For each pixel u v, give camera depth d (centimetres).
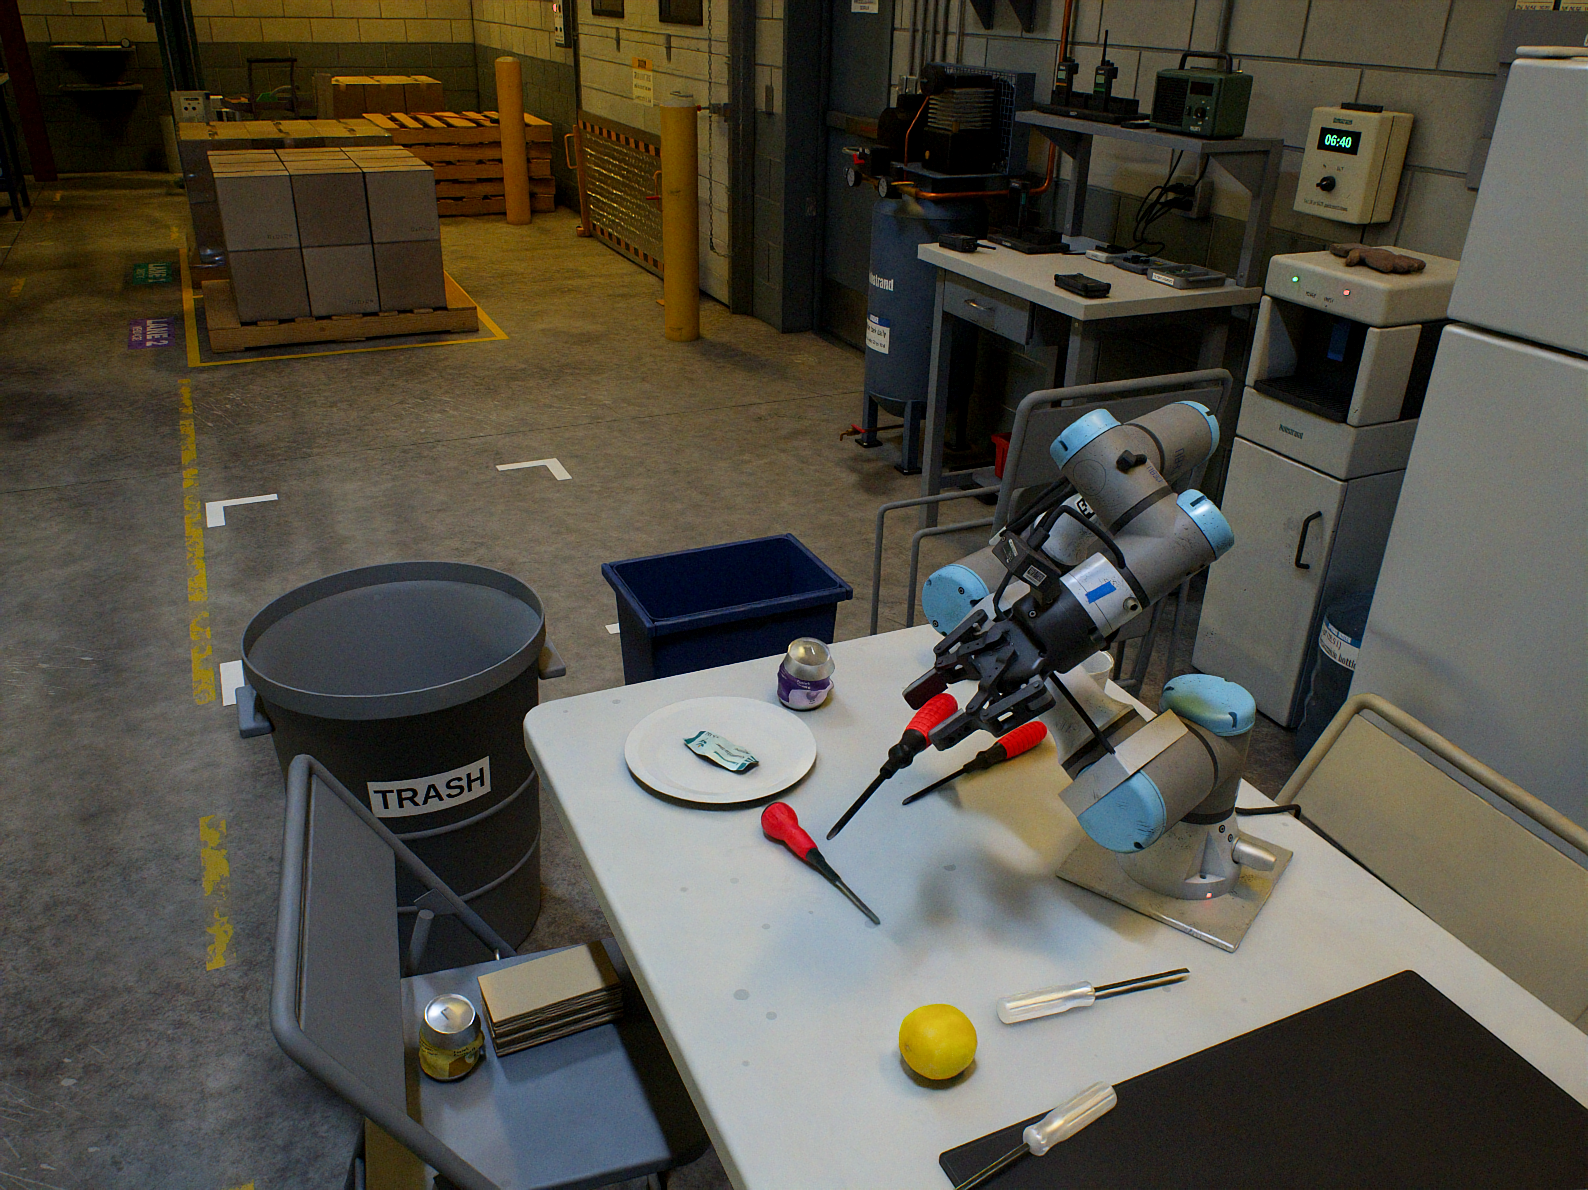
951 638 110.9
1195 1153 98.5
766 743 150.8
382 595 223.6
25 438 459.0
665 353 581.7
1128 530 103.9
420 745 189.4
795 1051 107.6
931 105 400.3
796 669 155.8
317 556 371.3
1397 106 285.2
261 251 559.4
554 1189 129.8
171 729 285.1
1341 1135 100.3
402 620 226.7
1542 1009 113.9
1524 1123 101.8
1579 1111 103.0
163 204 923.2
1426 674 226.6
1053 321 326.1
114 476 426.5
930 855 132.3
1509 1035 111.0
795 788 142.8
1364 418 259.8
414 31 1117.2
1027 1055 107.7
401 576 224.7
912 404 433.5
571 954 151.6
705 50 631.5
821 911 123.9
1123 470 103.8
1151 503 103.0
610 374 548.9
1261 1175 96.8
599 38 784.4
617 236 779.4
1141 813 110.6
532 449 459.5
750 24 590.8
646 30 703.6
